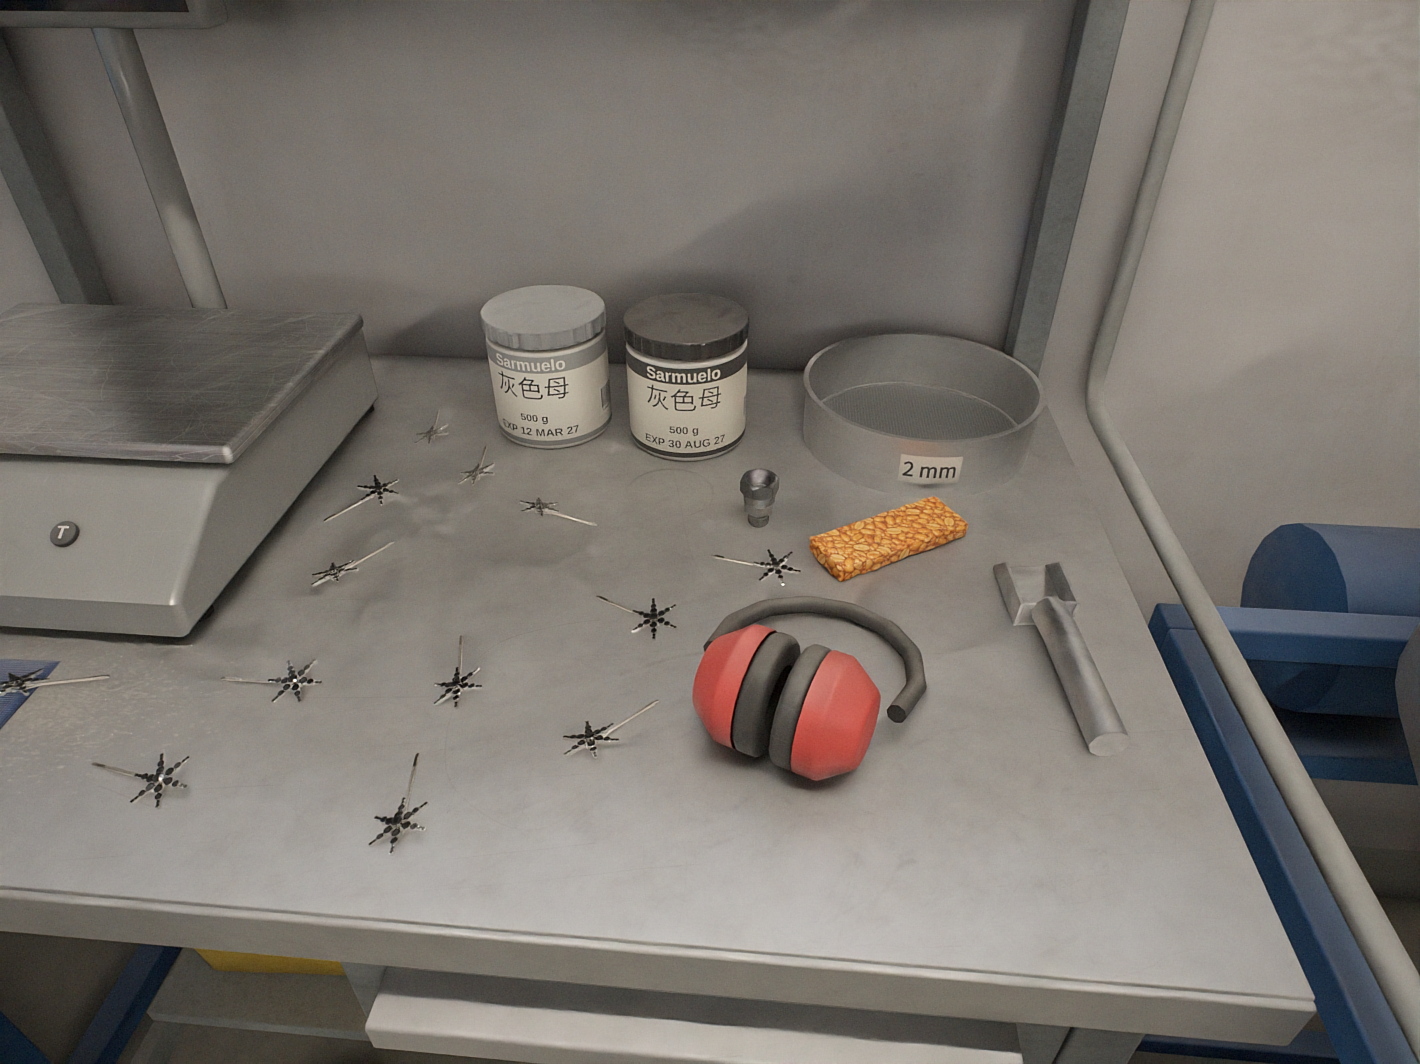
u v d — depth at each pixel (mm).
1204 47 722
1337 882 460
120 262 920
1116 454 789
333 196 859
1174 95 711
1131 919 438
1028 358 846
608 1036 484
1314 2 697
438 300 914
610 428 823
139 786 504
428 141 821
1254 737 541
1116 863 462
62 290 895
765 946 427
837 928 435
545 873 459
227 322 763
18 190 837
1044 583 633
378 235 878
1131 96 747
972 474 720
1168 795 496
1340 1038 458
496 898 448
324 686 565
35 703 554
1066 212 764
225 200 871
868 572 654
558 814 488
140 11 661
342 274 906
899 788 500
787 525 701
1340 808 1247
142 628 583
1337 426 907
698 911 442
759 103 776
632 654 587
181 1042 1197
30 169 826
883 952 425
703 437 762
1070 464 770
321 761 517
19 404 647
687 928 435
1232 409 906
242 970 1024
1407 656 547
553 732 534
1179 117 720
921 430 814
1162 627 687
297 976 1027
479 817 486
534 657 585
